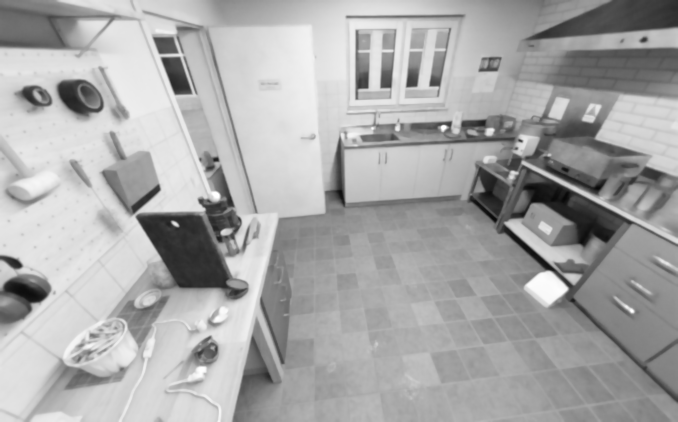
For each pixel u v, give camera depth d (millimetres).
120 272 1058
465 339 1779
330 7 2564
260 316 1204
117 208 1045
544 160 2178
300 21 2602
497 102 3308
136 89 1232
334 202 3494
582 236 2310
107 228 990
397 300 2073
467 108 3311
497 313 1952
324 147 3404
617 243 1636
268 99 2367
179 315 977
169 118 1484
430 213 3204
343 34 2705
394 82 3073
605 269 1719
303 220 3121
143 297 1038
